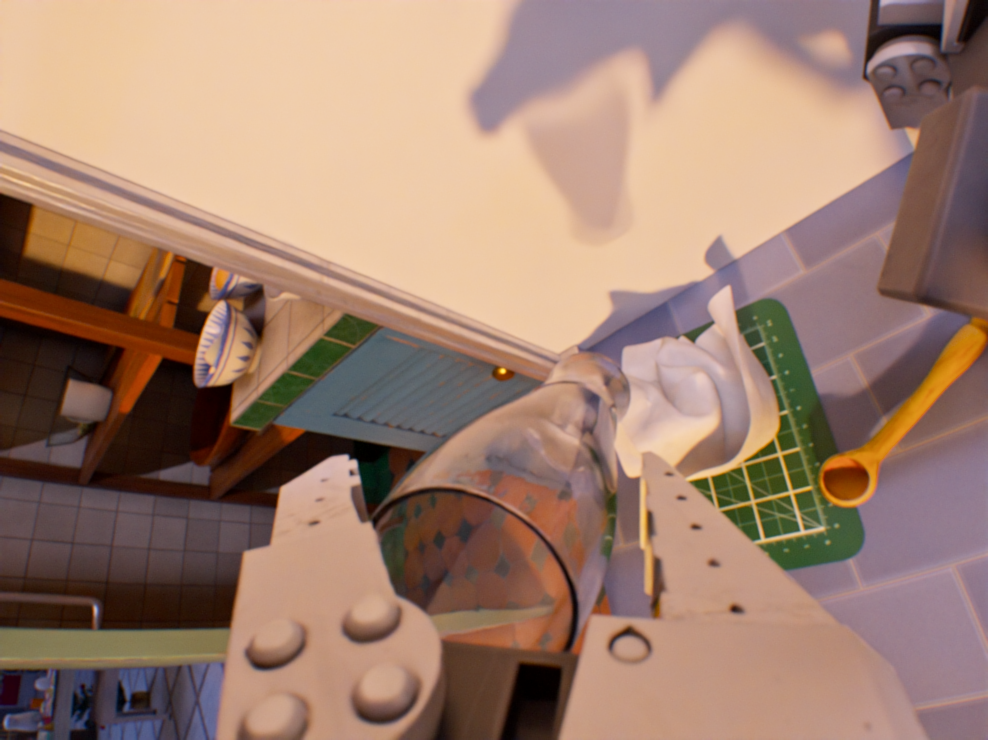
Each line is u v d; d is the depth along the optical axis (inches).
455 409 35.05
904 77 5.29
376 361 28.01
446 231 12.59
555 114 10.23
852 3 8.81
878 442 10.89
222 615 58.14
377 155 10.40
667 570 2.83
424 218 12.11
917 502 10.68
